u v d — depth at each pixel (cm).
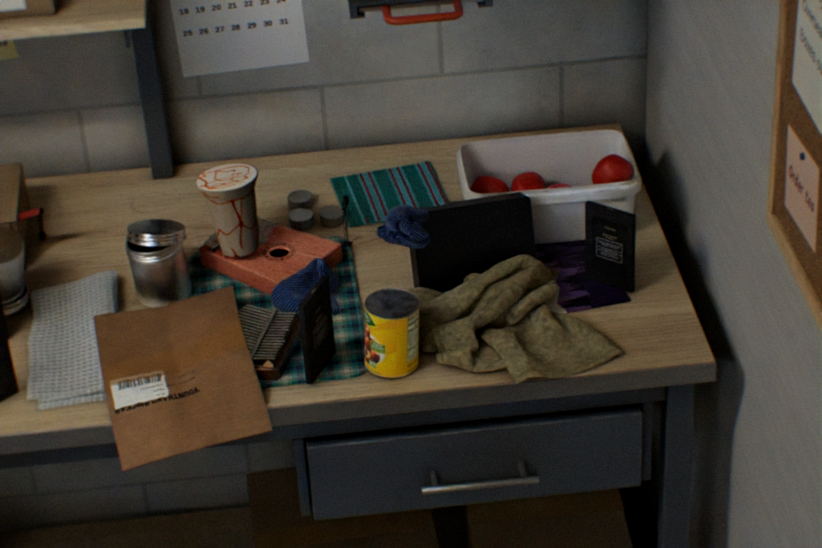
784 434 241.9
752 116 242.3
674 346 259.9
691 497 309.6
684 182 290.0
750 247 250.5
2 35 264.4
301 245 280.8
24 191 294.7
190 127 308.9
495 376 256.1
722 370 275.8
